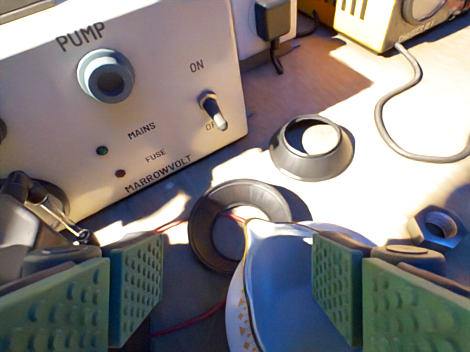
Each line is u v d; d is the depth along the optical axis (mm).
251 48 326
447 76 306
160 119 215
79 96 173
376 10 302
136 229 240
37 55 148
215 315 191
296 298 185
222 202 235
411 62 315
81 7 158
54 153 189
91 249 66
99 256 67
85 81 162
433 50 337
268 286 164
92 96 174
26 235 107
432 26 342
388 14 293
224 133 261
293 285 186
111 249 71
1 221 114
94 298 56
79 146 195
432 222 208
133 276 75
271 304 184
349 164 251
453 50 332
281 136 259
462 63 316
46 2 161
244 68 351
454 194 222
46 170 195
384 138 260
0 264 100
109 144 207
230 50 205
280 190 245
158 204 253
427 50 339
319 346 168
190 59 194
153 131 219
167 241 229
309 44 379
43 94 162
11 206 118
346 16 342
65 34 149
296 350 168
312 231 116
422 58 331
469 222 207
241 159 272
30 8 159
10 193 143
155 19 166
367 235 211
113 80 171
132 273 75
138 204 255
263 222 117
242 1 283
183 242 227
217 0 177
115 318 68
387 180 238
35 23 153
